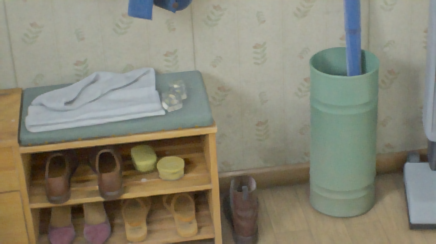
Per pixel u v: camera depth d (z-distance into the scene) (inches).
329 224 117.70
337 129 112.94
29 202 108.53
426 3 116.65
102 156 115.72
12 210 107.99
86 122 104.51
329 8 115.29
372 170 117.57
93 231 112.89
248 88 118.89
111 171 112.12
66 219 116.00
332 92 110.88
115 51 114.22
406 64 120.26
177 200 118.93
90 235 112.58
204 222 115.53
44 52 113.04
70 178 111.54
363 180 116.83
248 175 114.67
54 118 106.05
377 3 115.80
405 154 126.06
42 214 118.42
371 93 111.84
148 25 113.23
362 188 117.25
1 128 105.61
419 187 118.17
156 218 117.02
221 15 113.87
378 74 112.76
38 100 108.80
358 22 113.20
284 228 117.45
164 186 110.29
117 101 108.13
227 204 118.79
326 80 110.57
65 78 114.97
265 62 117.53
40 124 104.23
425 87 116.73
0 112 108.84
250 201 111.87
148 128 105.05
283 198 123.06
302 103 120.89
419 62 120.37
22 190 106.94
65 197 107.83
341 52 116.62
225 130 121.23
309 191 124.15
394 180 125.39
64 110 107.04
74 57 113.86
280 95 119.94
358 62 114.77
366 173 116.67
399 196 122.15
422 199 116.24
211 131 106.08
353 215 118.57
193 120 105.42
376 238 114.75
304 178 125.51
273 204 122.00
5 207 107.68
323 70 117.08
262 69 117.93
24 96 111.83
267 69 118.02
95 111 105.45
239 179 115.00
